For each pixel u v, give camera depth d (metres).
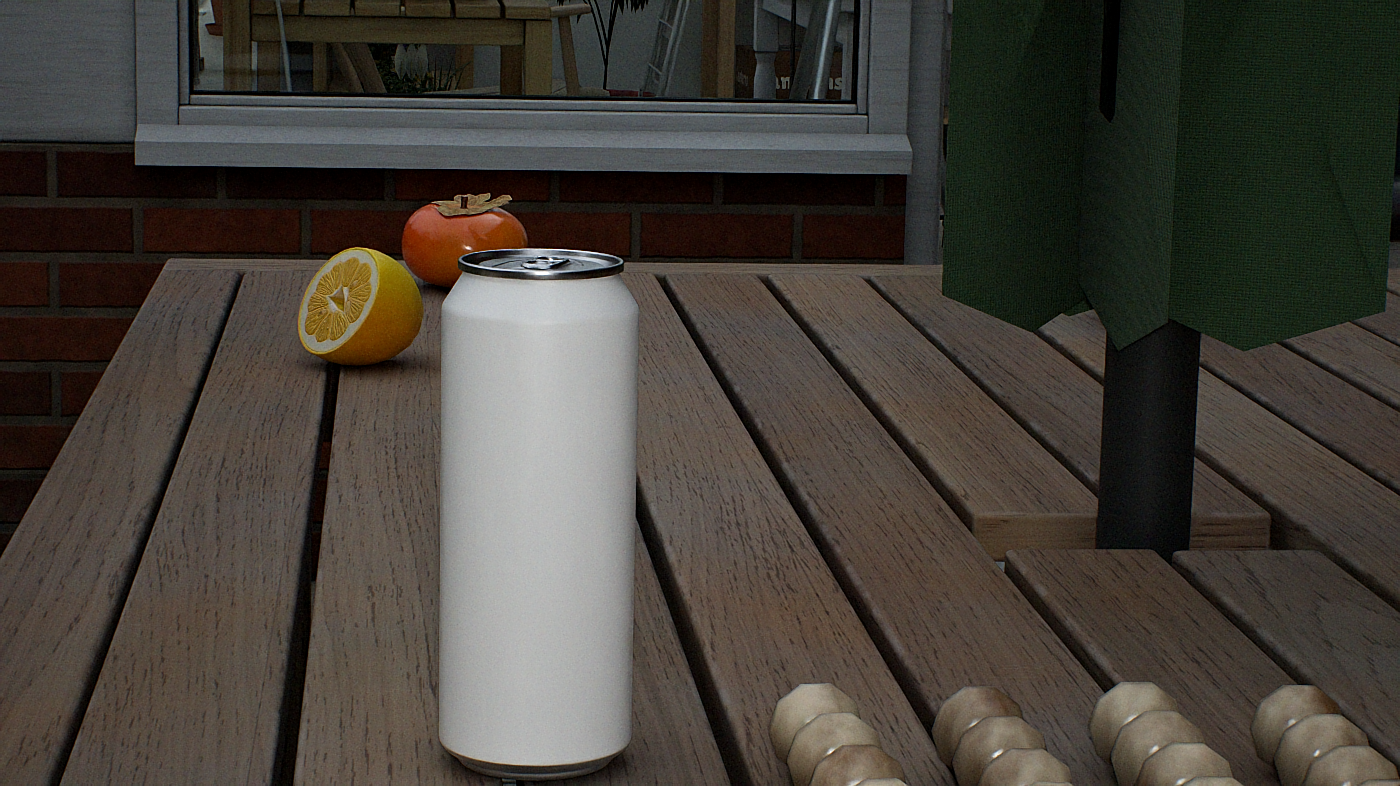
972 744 0.826
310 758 0.871
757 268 1.925
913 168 4.113
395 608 1.045
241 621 1.025
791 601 1.067
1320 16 1.112
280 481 1.251
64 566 1.095
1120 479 1.178
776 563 1.124
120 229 3.990
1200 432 1.402
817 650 1.002
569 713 0.846
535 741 0.846
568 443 0.831
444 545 0.853
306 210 4.010
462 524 0.843
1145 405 1.168
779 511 1.213
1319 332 1.712
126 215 3.987
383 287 1.501
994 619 1.050
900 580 1.104
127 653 0.982
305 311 1.535
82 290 4.000
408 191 4.019
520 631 0.840
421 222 1.785
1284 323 1.135
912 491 1.260
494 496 0.835
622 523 0.849
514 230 1.791
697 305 1.765
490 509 0.836
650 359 1.570
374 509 1.200
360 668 0.968
